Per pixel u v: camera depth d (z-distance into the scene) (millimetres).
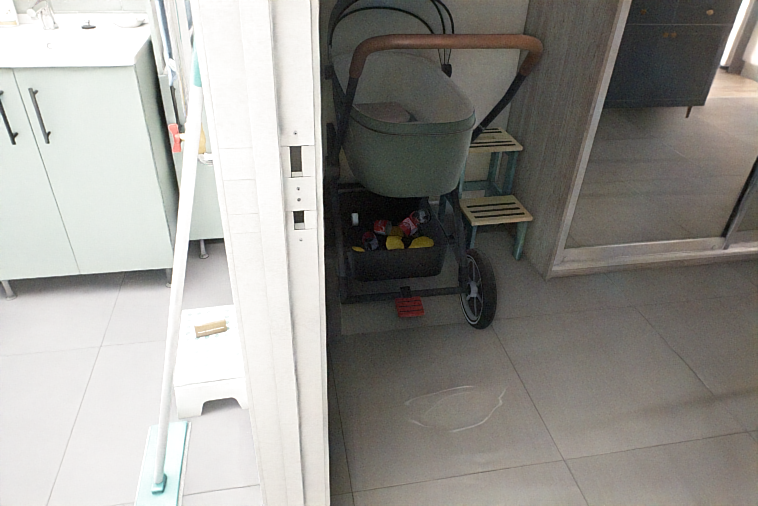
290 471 1061
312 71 660
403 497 1395
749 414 1669
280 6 607
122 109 1648
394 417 1609
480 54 2257
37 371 1704
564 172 1997
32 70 1542
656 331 1980
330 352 1826
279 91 659
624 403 1688
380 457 1492
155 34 1735
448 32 1826
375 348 1850
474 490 1420
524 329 1962
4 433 1509
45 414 1568
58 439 1500
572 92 1904
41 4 1732
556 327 1978
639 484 1452
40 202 1761
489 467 1479
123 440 1505
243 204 735
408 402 1658
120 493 1374
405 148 1468
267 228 748
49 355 1764
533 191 2252
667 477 1473
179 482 1387
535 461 1501
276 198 726
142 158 1743
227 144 684
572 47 1883
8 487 1375
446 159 1514
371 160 1522
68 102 1608
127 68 1586
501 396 1693
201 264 2222
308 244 790
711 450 1553
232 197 726
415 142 1461
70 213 1801
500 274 2245
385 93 2146
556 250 2122
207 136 1930
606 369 1808
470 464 1485
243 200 731
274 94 648
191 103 857
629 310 2077
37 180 1719
